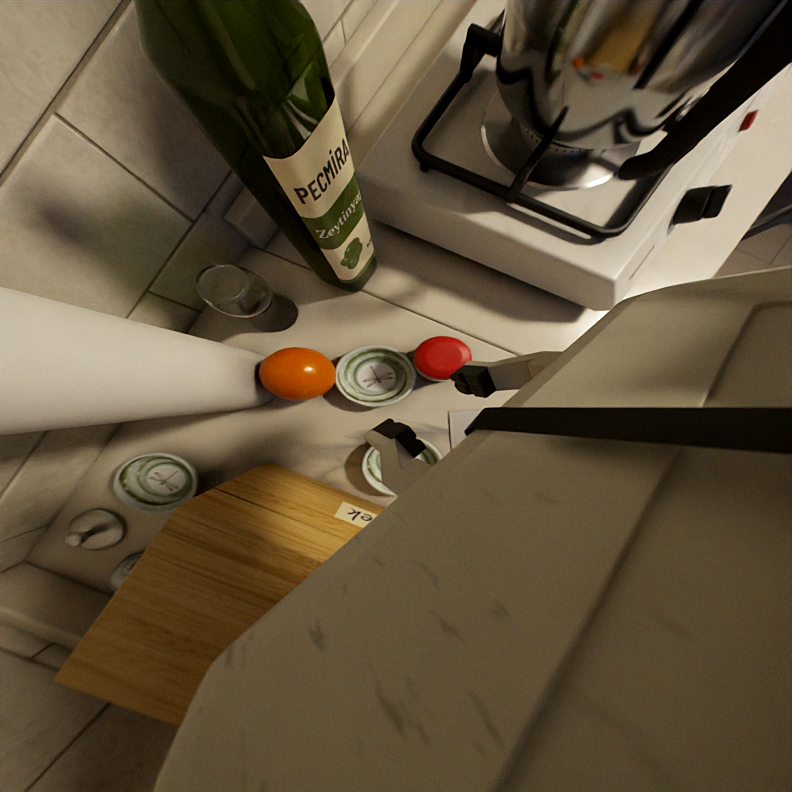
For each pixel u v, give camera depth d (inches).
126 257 8.92
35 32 5.34
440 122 9.68
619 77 6.17
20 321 4.27
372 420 12.83
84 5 5.60
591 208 9.82
